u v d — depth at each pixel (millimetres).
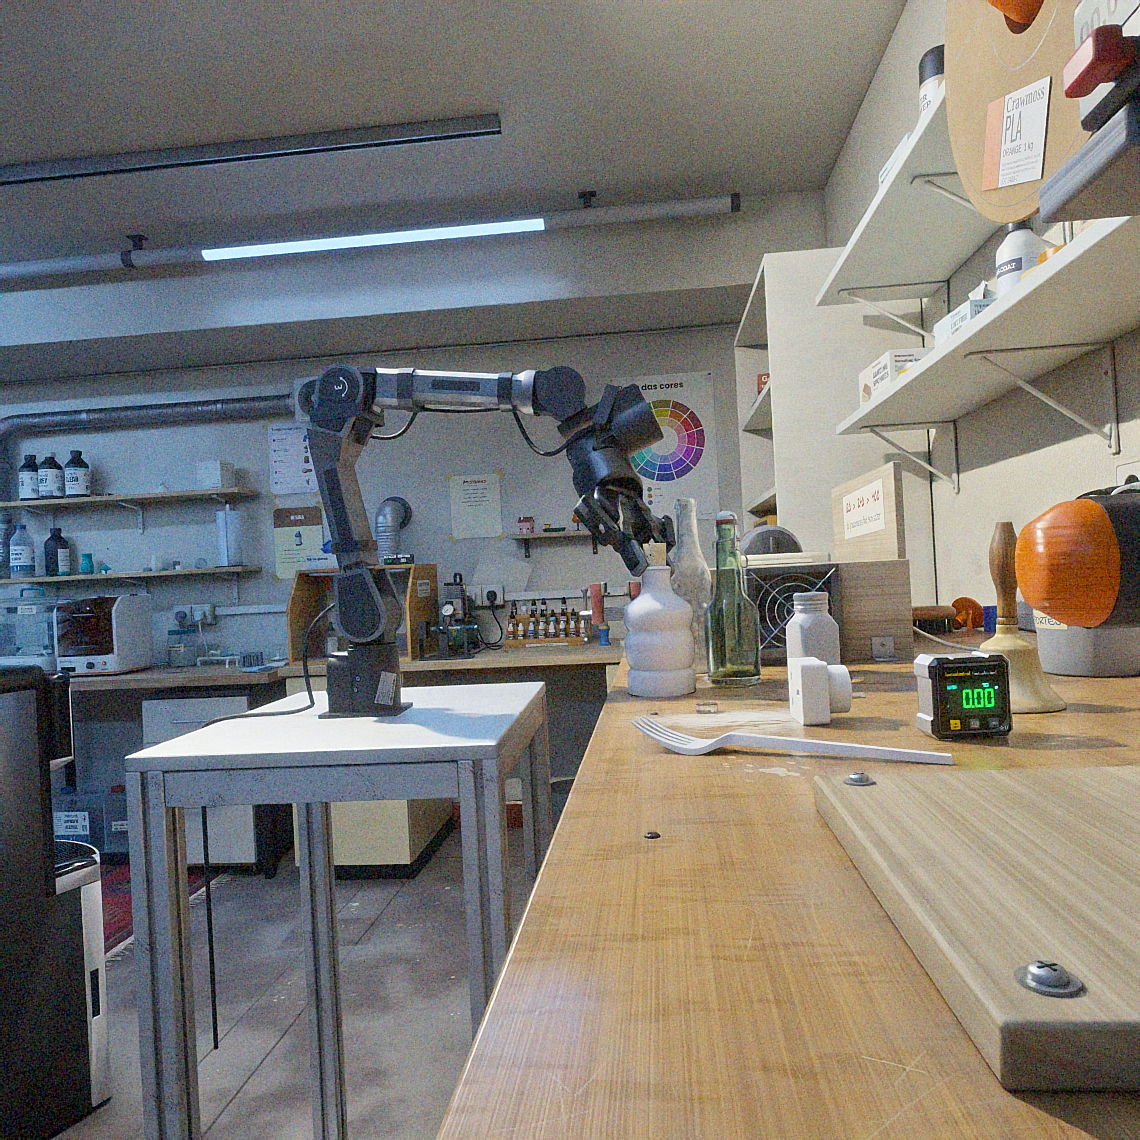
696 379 3432
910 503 1943
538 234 3008
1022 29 358
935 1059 227
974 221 1459
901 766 544
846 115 2435
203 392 3640
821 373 1962
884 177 1541
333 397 1050
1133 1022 209
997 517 1581
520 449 3506
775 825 436
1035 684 710
